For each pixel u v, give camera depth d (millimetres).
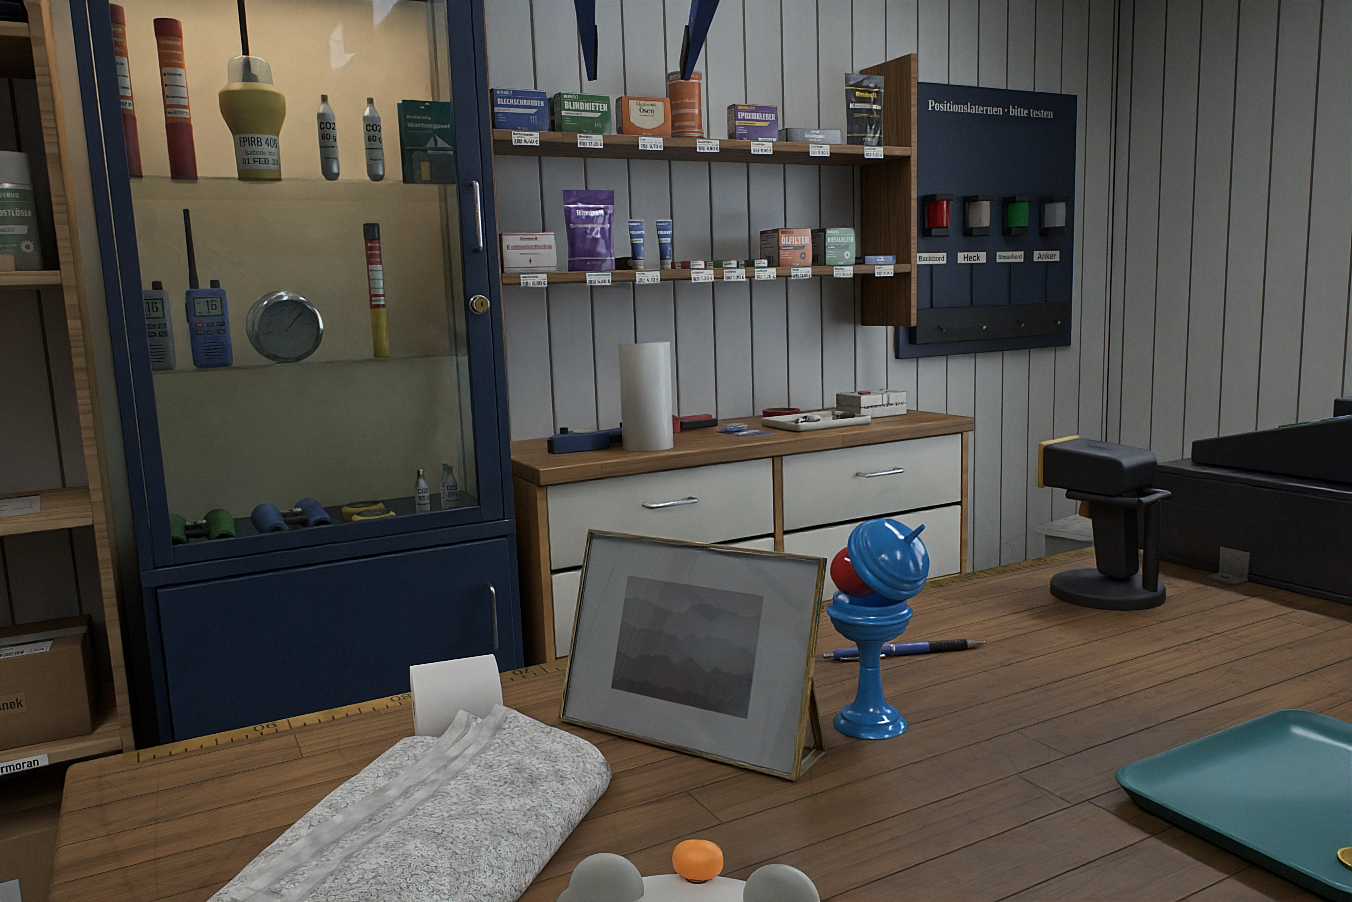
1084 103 3093
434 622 1913
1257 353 2842
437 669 685
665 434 2123
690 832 573
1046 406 3174
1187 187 2976
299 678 1808
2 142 1832
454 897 480
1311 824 548
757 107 2335
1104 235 3204
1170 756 613
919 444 2423
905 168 2564
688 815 592
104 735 1753
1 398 1878
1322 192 2643
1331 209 2628
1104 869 522
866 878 522
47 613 1955
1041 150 3002
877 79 2508
